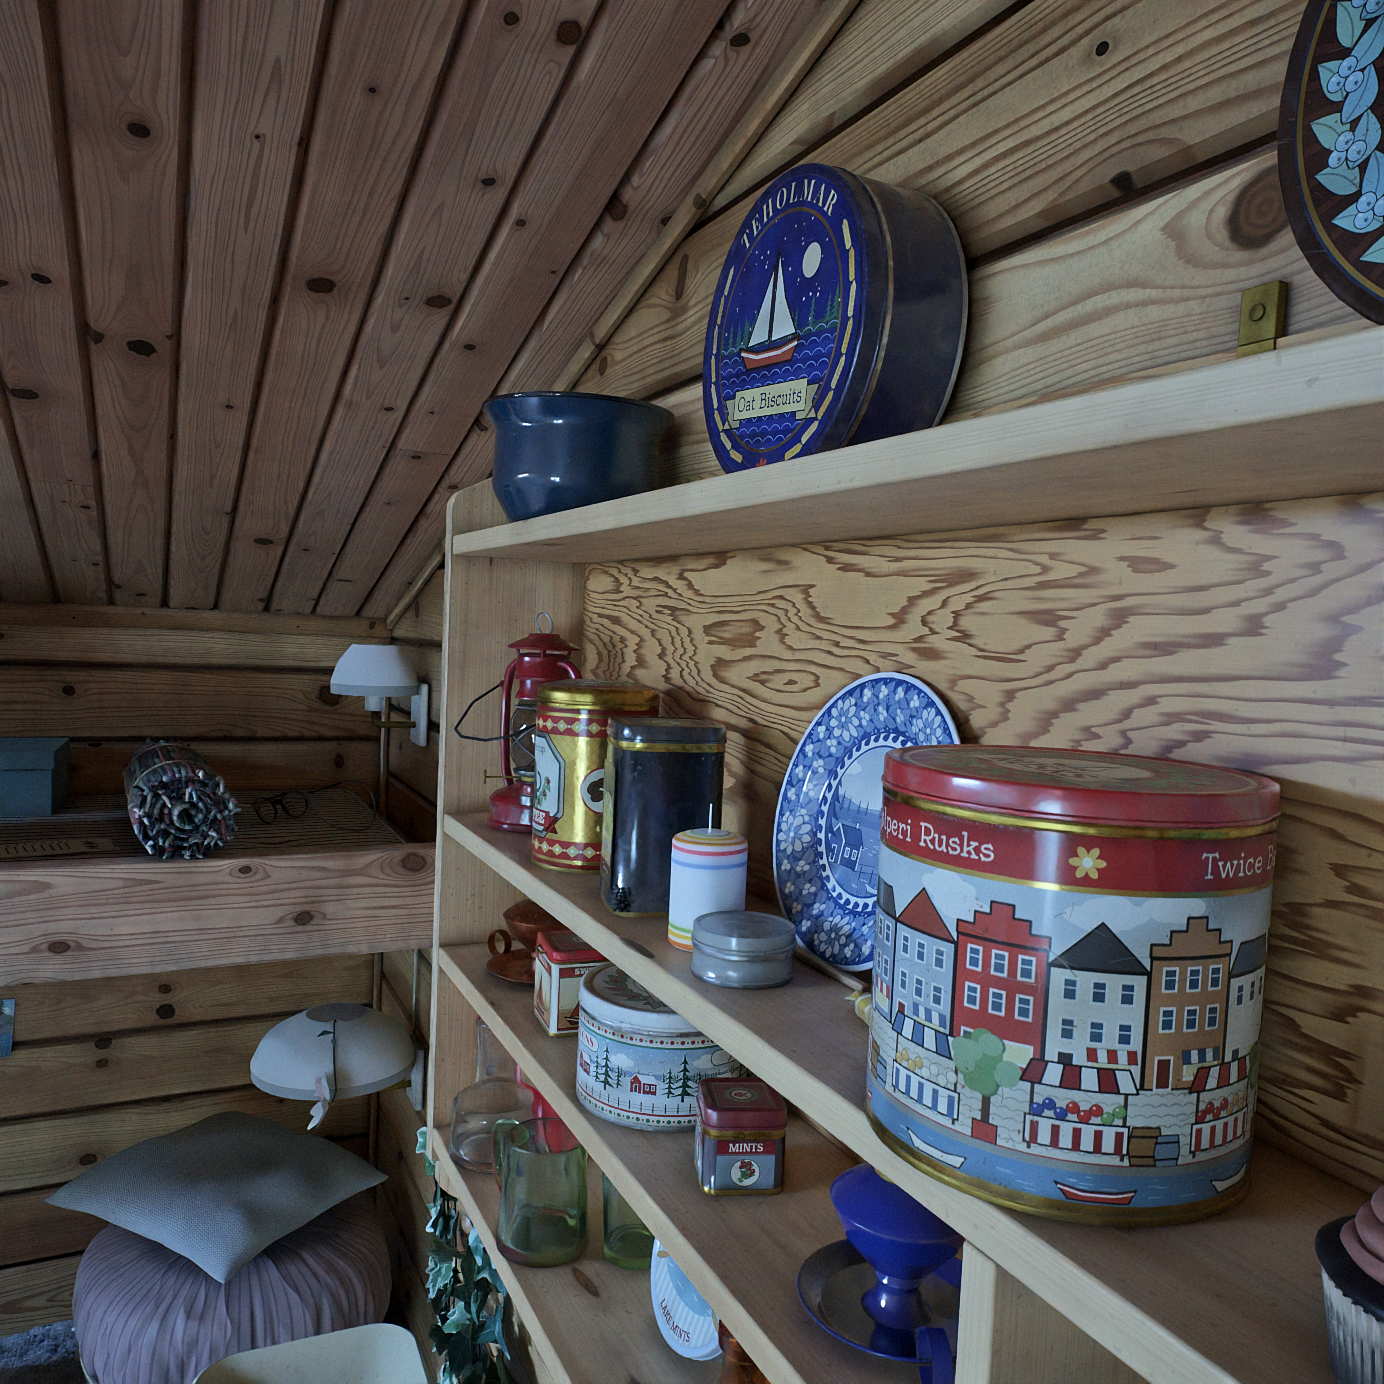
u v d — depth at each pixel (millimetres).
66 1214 2040
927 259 624
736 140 892
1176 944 386
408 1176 2010
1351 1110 432
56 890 1335
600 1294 897
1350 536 435
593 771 898
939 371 635
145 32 760
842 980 647
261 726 2129
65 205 932
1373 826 426
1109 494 470
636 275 1075
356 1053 1768
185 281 1056
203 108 832
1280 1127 459
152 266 1018
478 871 1178
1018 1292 406
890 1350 535
